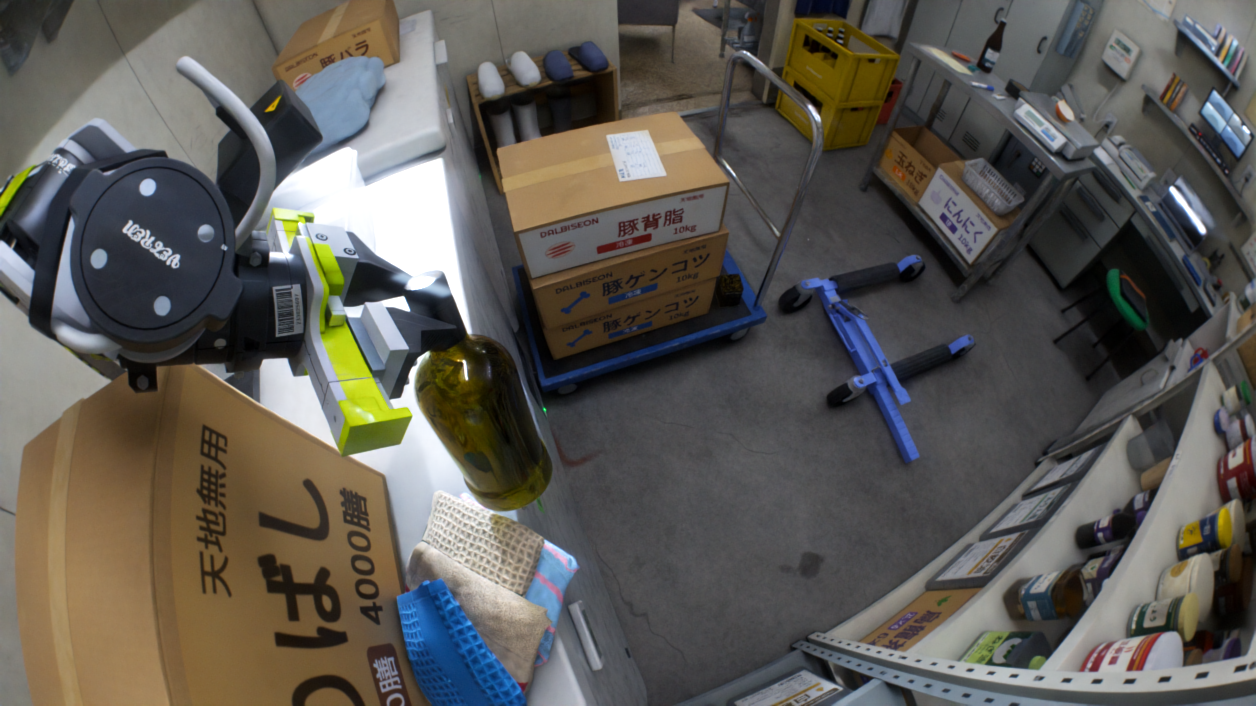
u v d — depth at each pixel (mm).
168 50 500
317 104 684
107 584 97
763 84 2199
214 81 85
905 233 1755
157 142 523
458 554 353
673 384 1420
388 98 863
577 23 1584
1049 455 1124
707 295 1251
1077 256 1413
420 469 437
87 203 56
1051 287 1610
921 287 1600
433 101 829
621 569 1142
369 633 276
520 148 979
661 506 1229
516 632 303
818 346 1475
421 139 773
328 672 205
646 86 2377
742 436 1326
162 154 87
